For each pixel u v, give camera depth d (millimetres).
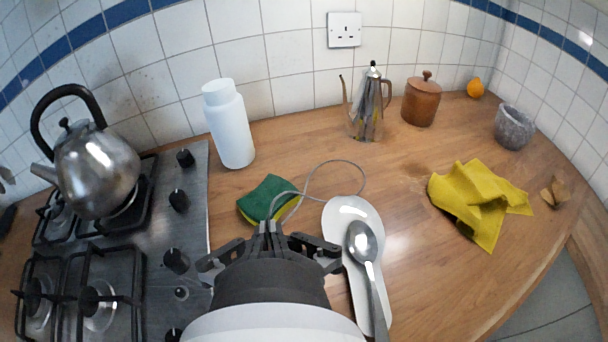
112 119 426
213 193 402
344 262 278
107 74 352
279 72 488
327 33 442
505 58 547
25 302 165
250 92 504
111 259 295
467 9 432
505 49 529
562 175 337
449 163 412
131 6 279
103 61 329
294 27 420
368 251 290
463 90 668
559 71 328
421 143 462
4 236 295
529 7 331
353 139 483
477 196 311
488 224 298
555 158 386
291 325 65
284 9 386
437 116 539
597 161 243
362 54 501
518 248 252
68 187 254
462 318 206
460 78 624
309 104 570
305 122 541
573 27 194
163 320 232
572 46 233
